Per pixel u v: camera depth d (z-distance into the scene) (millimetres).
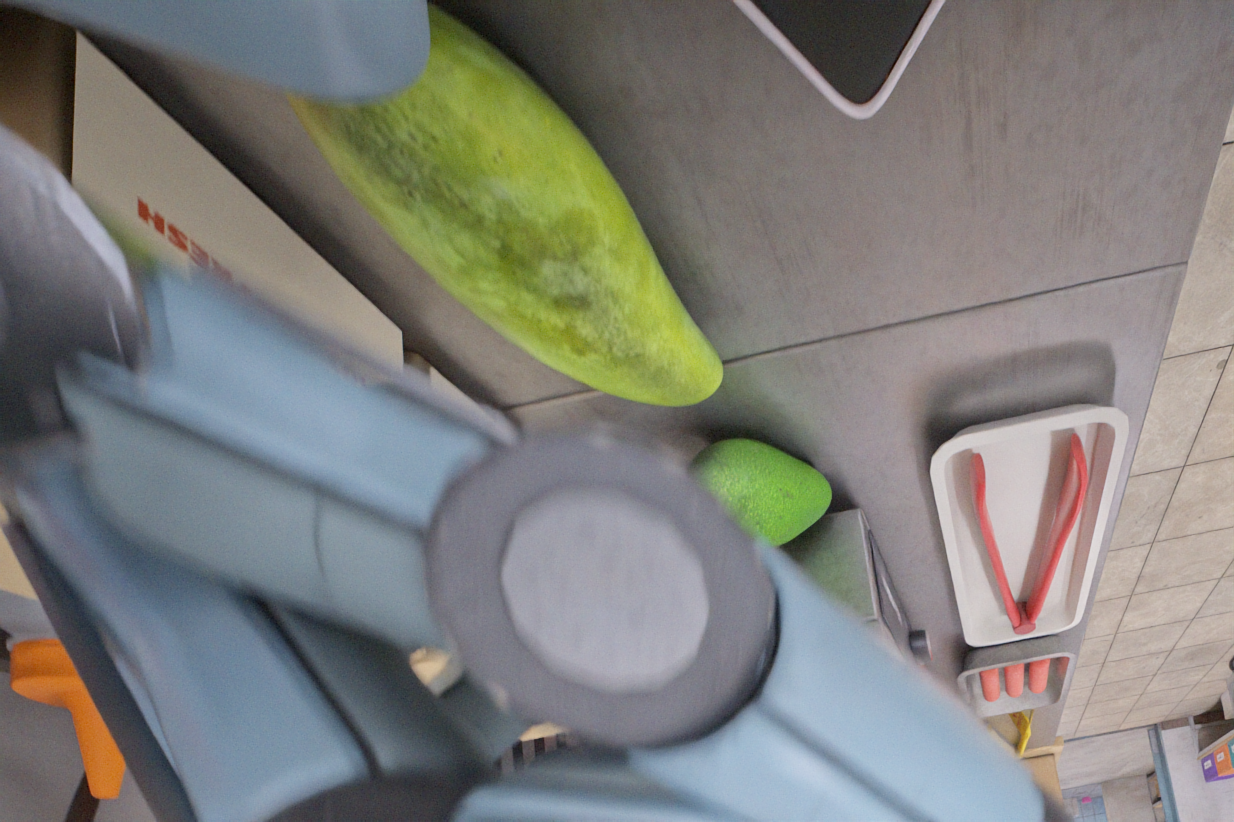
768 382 311
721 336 283
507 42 181
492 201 175
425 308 249
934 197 241
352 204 212
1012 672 734
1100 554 542
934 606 586
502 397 294
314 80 82
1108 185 248
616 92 196
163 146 176
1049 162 236
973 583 550
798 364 304
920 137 221
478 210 175
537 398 298
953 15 192
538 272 194
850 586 392
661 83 196
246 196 196
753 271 257
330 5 78
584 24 181
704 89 199
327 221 216
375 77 86
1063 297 293
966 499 431
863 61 192
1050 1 193
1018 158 233
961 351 313
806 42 185
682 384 263
